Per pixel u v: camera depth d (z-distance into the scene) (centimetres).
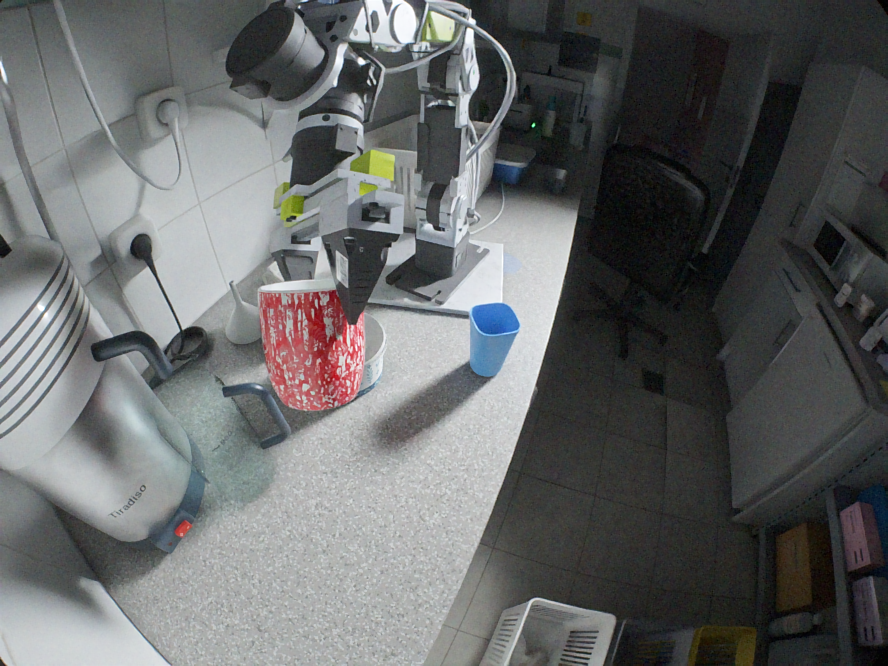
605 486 128.7
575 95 203.1
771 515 96.0
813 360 86.3
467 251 69.7
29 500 22.3
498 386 52.5
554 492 127.8
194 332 56.2
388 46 24.8
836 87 68.5
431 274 68.2
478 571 105.5
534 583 101.6
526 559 108.5
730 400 159.3
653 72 346.5
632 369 175.5
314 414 47.3
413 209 81.0
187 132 43.2
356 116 25.4
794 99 110.5
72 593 16.6
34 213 23.3
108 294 39.4
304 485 39.7
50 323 15.3
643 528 113.7
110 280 39.2
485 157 91.4
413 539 36.0
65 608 13.7
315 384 24.6
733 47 141.0
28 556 14.5
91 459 19.1
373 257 22.1
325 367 24.5
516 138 166.6
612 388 166.1
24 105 16.1
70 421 17.0
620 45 193.5
